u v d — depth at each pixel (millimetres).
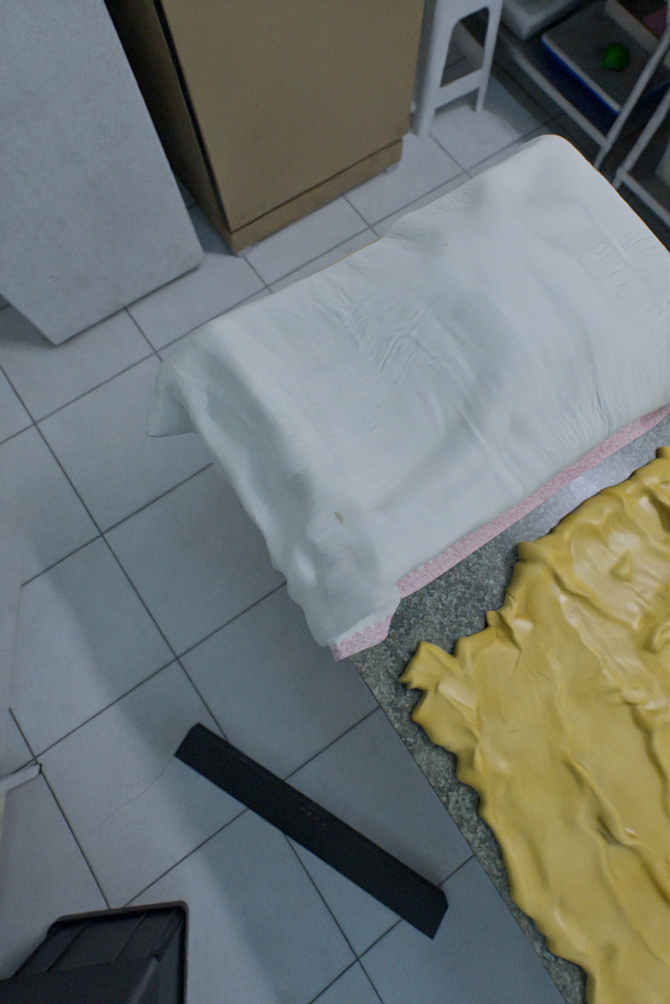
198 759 1376
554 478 778
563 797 652
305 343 721
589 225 731
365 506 662
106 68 1144
